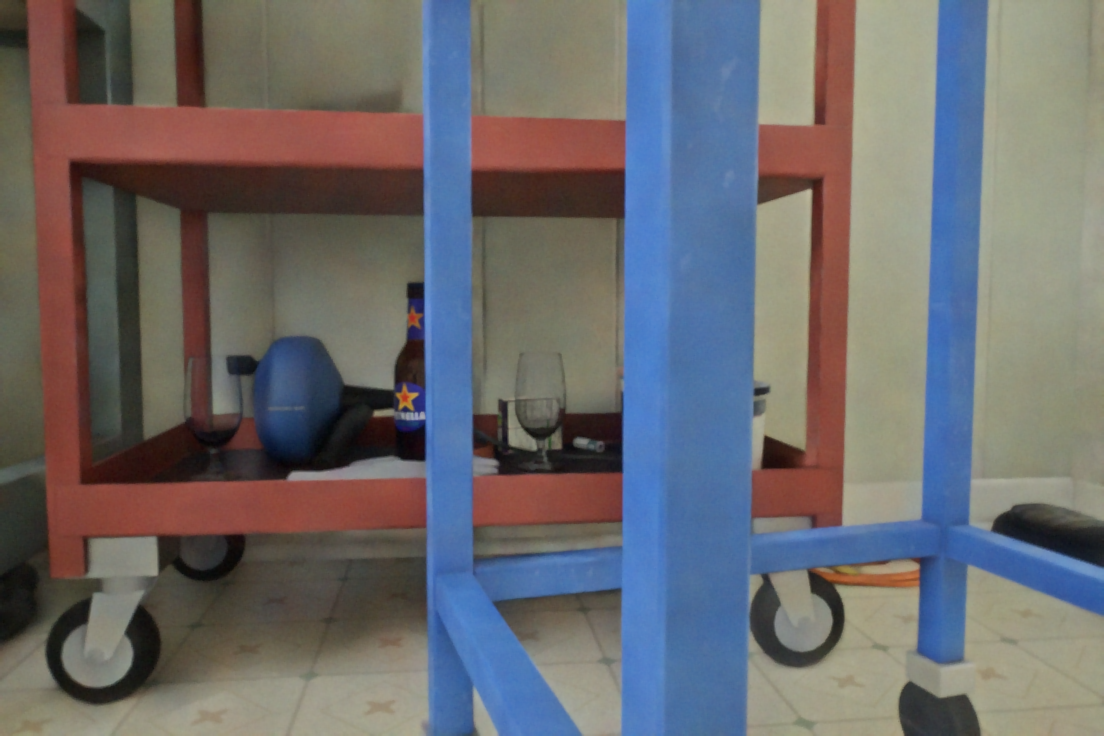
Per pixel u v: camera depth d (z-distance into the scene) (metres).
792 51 1.314
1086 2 1.367
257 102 1.224
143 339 1.227
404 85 1.247
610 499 0.817
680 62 0.208
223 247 1.232
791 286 1.340
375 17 1.235
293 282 1.247
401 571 1.203
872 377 1.367
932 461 0.686
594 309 1.304
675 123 0.209
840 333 0.835
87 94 1.111
